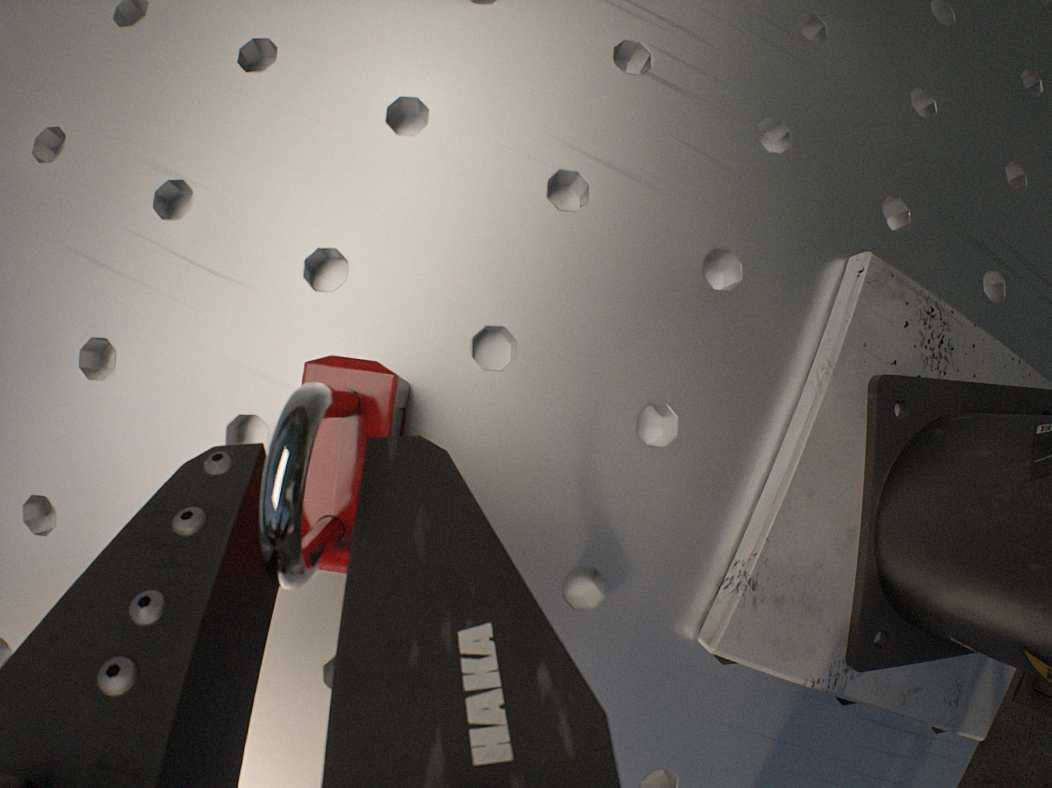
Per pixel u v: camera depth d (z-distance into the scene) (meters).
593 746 0.066
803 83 0.182
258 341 0.161
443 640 0.079
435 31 0.169
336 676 0.074
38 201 0.154
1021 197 0.192
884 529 0.159
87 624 0.077
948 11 0.194
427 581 0.087
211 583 0.085
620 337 0.172
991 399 0.170
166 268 0.158
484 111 0.170
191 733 0.070
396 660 0.076
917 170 0.186
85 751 0.061
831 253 0.181
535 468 0.169
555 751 0.066
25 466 0.152
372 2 0.167
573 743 0.067
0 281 0.152
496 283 0.169
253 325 0.161
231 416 0.160
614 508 0.171
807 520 0.165
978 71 0.192
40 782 0.057
